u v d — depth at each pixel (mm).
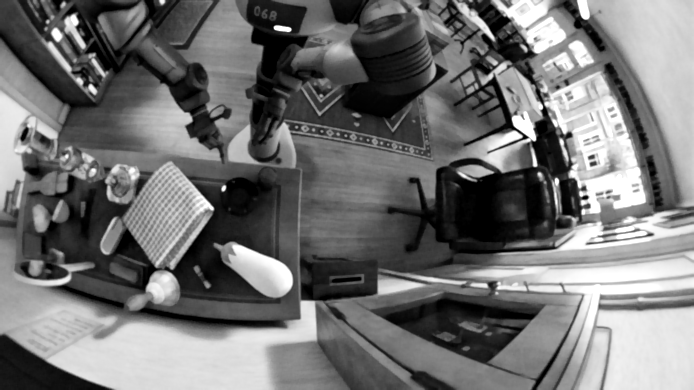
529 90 2459
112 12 75
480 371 115
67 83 386
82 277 179
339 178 1551
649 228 642
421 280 904
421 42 177
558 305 186
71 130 579
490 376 104
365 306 345
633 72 1691
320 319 329
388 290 797
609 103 2711
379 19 189
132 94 904
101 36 475
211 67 1250
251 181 440
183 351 203
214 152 1189
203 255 357
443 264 1817
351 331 237
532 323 168
